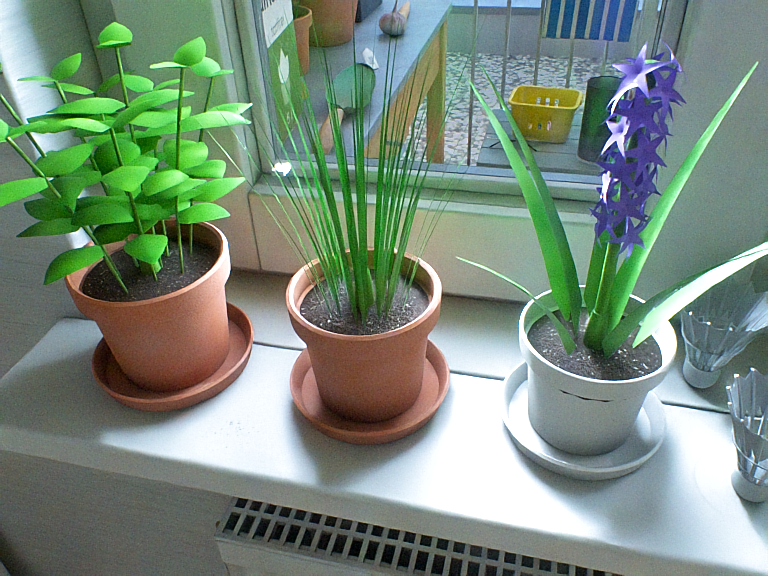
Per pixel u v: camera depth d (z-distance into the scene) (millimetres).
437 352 533
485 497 442
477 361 547
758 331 451
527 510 433
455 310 602
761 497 418
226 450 483
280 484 461
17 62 483
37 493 855
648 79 332
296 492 461
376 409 480
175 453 482
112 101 428
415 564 580
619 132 352
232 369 525
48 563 981
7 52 473
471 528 435
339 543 653
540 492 444
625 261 417
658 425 468
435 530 447
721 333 452
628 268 416
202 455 480
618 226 384
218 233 522
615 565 420
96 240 444
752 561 399
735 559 400
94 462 505
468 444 478
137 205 468
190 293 467
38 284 605
